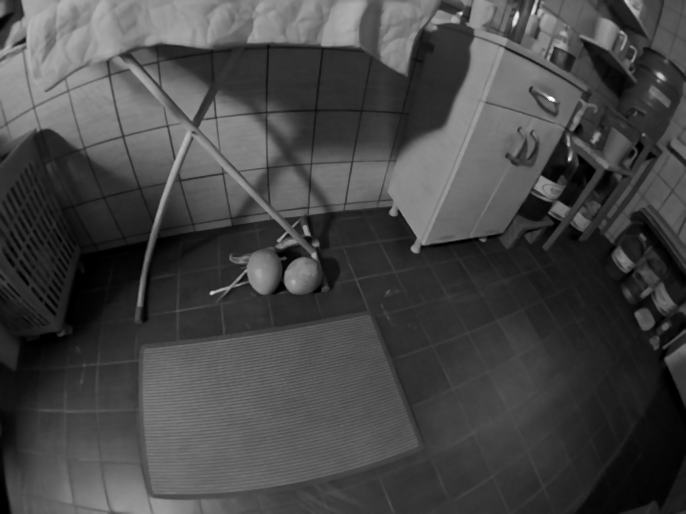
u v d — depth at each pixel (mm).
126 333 681
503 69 527
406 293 974
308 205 1112
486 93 581
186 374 656
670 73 584
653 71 673
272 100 735
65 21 131
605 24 592
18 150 311
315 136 885
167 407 581
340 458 596
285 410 656
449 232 999
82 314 666
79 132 508
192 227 975
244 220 1050
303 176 995
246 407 639
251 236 1029
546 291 1097
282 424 630
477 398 751
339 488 547
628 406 736
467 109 658
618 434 654
